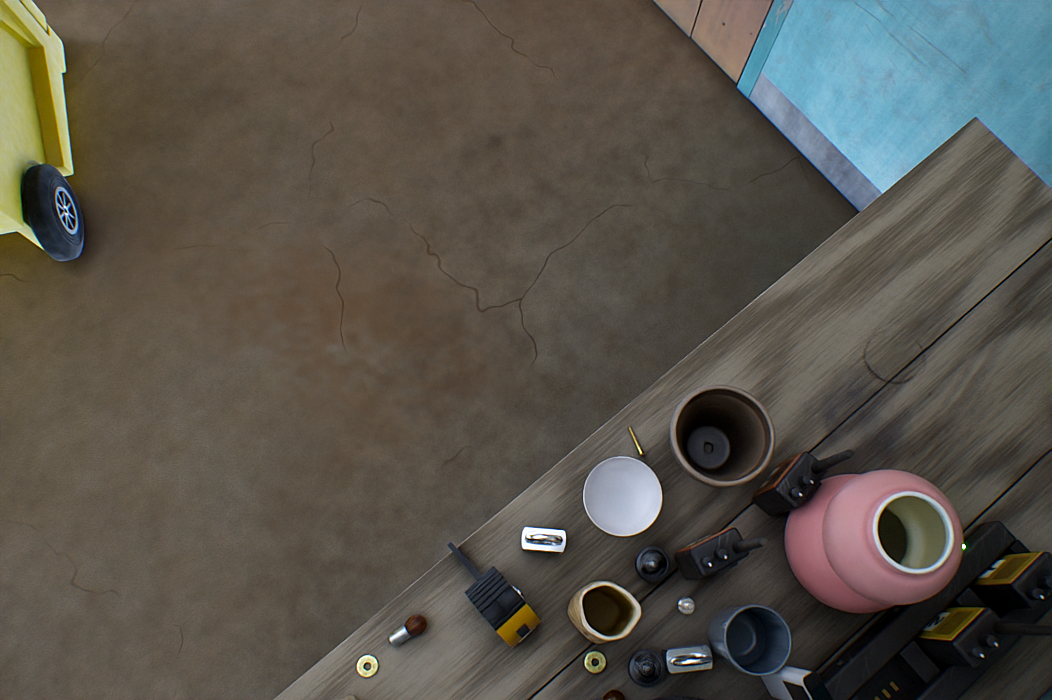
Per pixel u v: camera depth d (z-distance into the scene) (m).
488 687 1.049
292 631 1.826
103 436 1.921
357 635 1.062
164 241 2.034
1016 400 1.142
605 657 1.058
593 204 2.069
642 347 1.984
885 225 1.200
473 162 2.092
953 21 1.504
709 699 1.048
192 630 1.824
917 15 1.558
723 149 2.107
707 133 2.117
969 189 1.215
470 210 2.061
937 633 0.992
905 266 1.186
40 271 2.013
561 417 1.943
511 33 2.179
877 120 1.817
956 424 1.133
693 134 2.116
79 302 1.996
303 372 1.962
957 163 1.224
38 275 2.011
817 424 1.131
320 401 1.946
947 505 0.898
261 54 2.157
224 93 2.129
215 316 1.991
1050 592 0.957
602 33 2.181
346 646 1.058
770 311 1.168
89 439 1.920
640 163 2.096
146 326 1.984
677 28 2.187
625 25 2.188
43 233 1.859
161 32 2.169
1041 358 1.156
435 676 1.051
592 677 1.053
